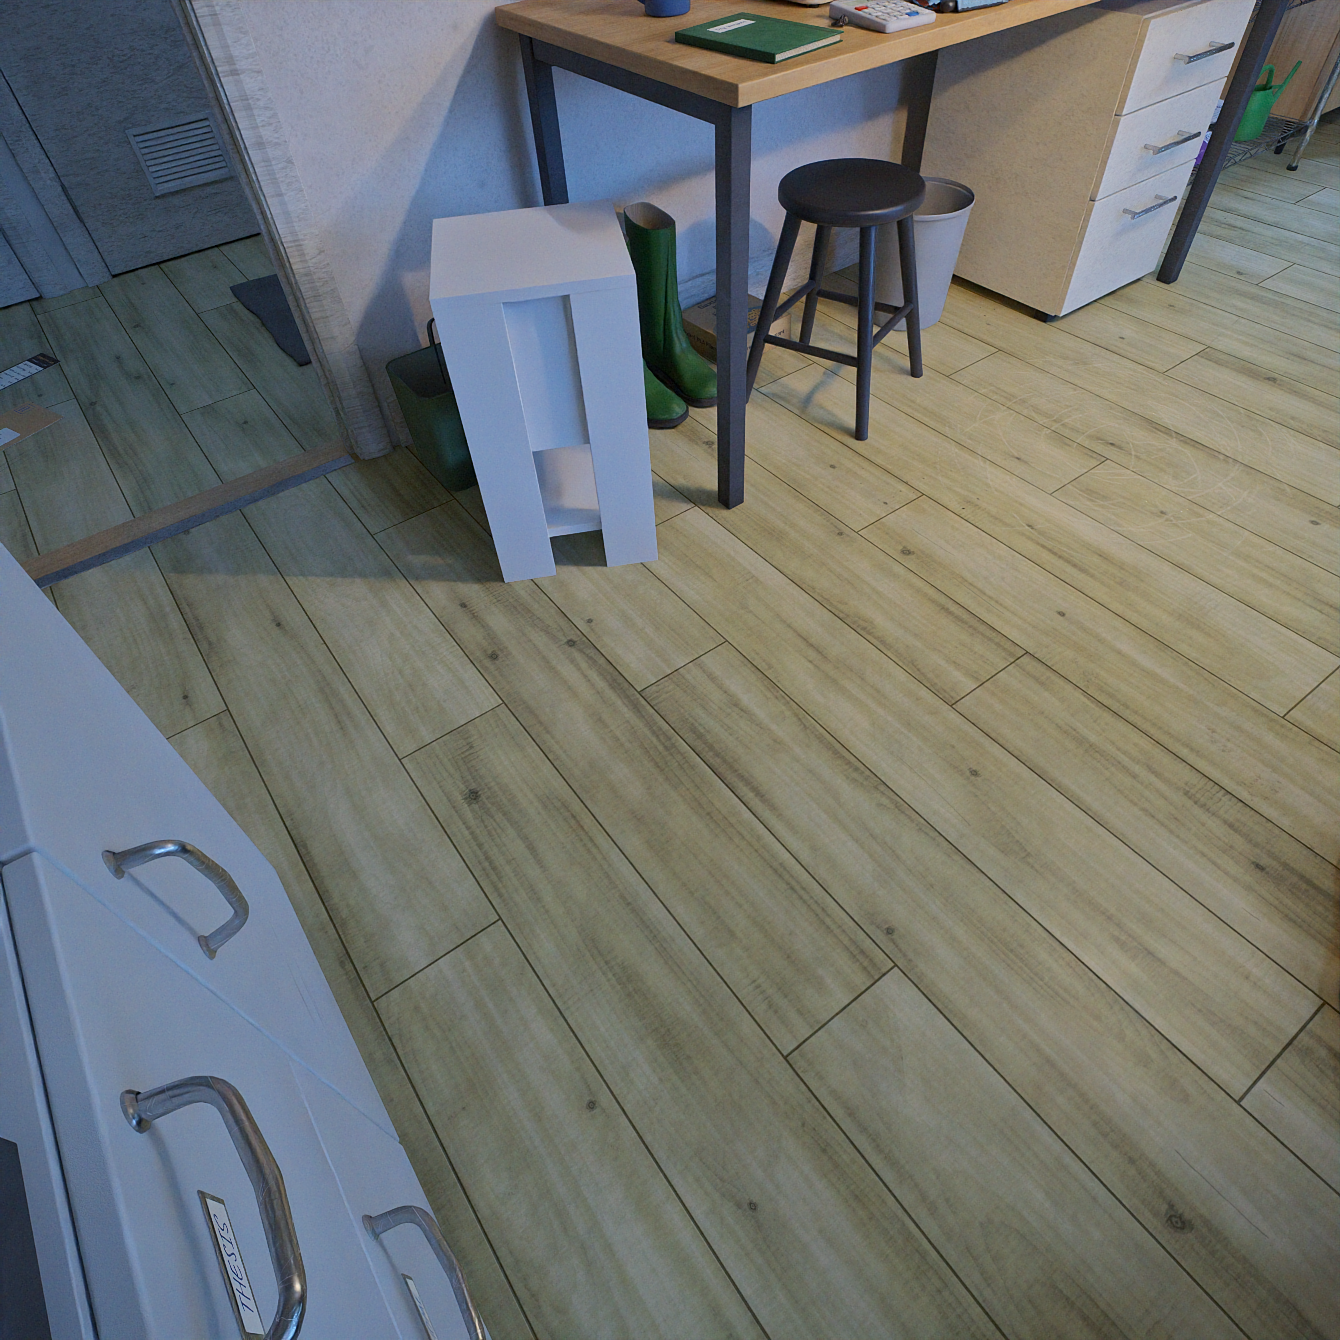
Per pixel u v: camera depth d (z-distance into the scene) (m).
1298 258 2.337
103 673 0.825
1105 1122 0.966
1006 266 2.174
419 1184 0.905
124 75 2.386
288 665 1.506
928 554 1.614
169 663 1.524
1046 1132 0.962
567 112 1.731
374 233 1.650
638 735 1.364
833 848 1.213
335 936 1.162
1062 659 1.425
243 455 1.955
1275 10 1.828
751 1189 0.940
